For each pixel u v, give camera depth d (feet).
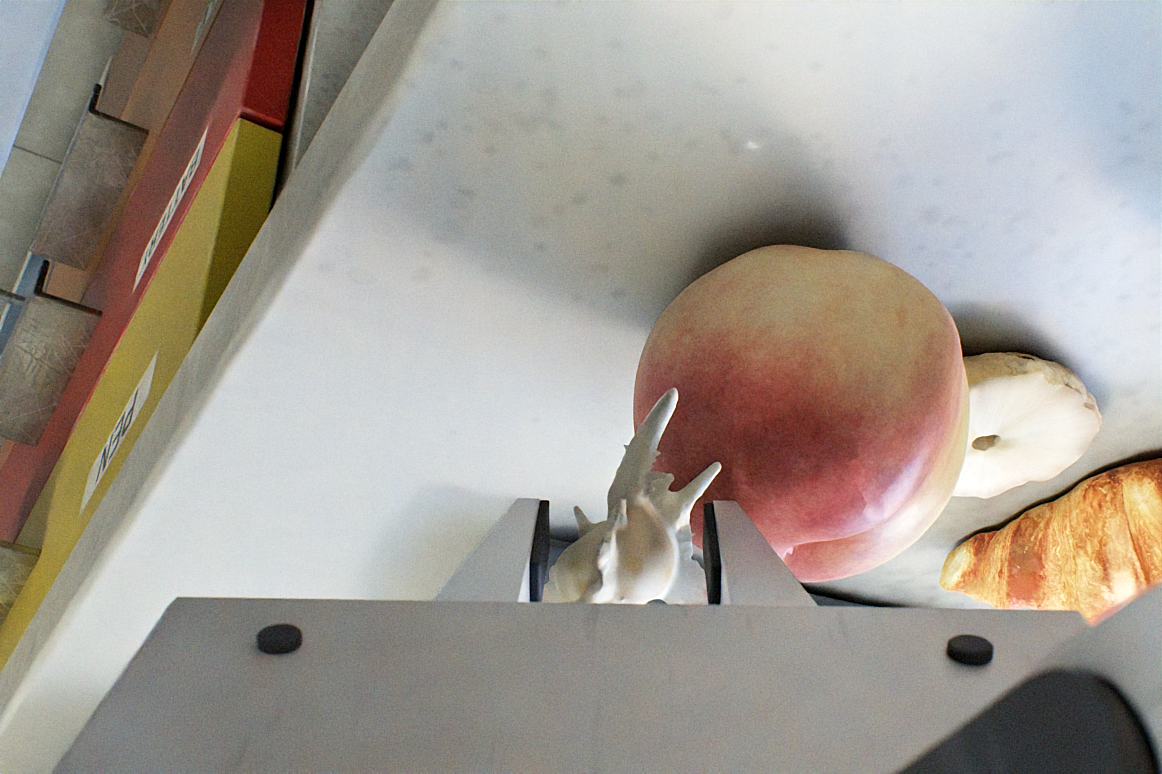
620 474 0.987
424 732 0.584
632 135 1.091
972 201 1.148
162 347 1.703
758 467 1.036
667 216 1.158
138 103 3.070
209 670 0.633
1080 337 1.279
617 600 0.961
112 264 2.504
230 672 0.631
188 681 0.623
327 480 1.444
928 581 1.605
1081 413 1.299
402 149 1.100
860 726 0.589
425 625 0.674
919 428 1.035
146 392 1.692
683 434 1.068
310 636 0.663
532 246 1.184
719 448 1.047
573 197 1.141
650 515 0.989
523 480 1.446
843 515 1.043
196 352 1.429
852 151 1.105
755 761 0.564
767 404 1.028
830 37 1.021
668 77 1.048
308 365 1.302
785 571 0.861
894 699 0.609
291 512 1.488
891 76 1.049
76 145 2.678
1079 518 1.409
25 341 2.438
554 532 1.521
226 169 1.700
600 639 0.660
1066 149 1.105
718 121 1.081
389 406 1.350
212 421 1.366
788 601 0.815
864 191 1.138
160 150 2.397
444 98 1.062
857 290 1.066
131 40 3.901
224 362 1.305
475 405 1.350
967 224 1.168
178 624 0.674
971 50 1.031
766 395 1.029
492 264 1.200
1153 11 1.005
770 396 1.028
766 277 1.078
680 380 1.072
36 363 2.484
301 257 1.193
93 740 0.578
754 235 1.176
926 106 1.071
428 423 1.371
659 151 1.104
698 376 1.059
